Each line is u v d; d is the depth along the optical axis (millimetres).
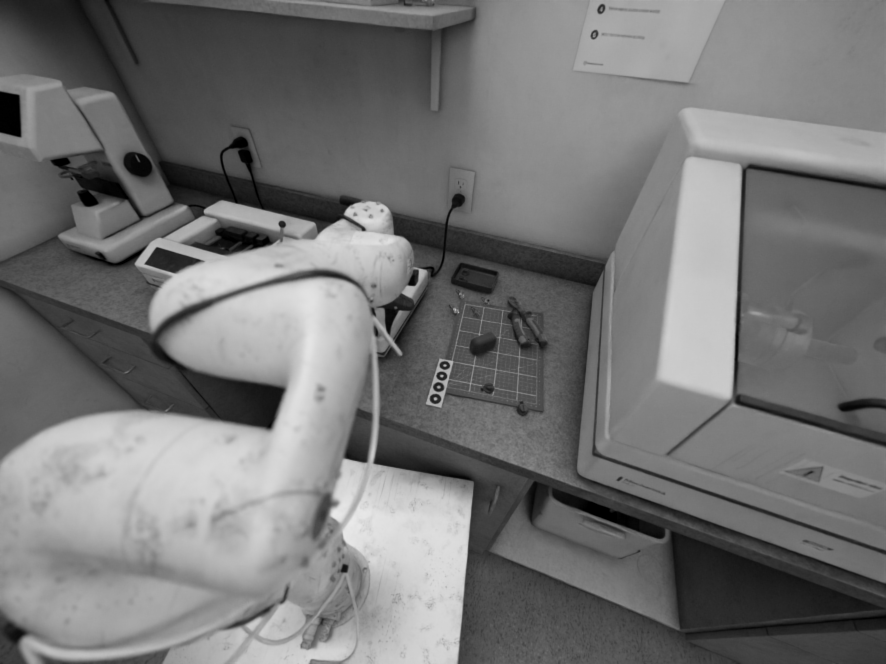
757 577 872
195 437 191
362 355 239
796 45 580
